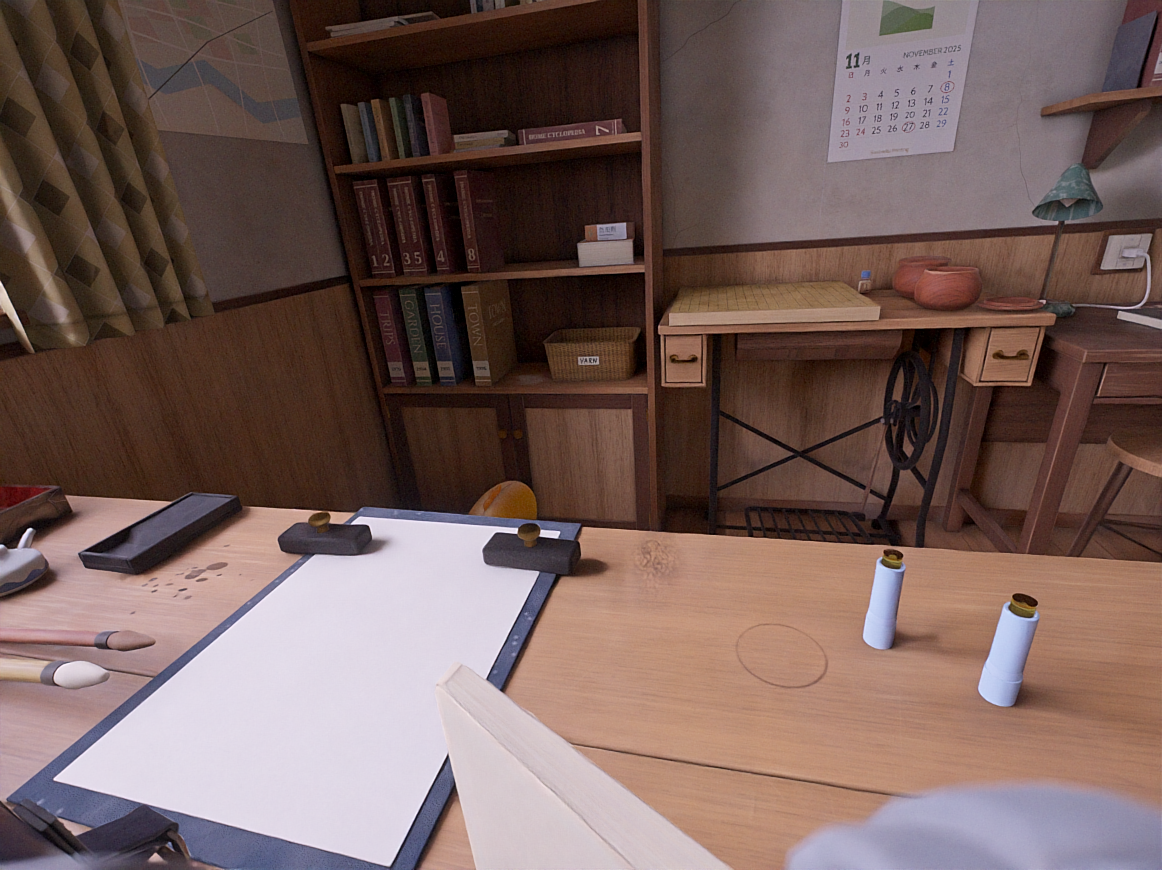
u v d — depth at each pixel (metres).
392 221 1.599
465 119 1.632
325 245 1.535
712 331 1.296
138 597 0.519
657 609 0.450
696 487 1.949
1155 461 1.194
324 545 0.549
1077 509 1.683
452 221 1.591
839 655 0.391
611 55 1.484
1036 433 1.601
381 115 1.449
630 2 1.229
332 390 1.573
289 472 1.420
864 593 0.449
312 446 1.499
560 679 0.390
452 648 0.421
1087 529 1.422
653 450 1.599
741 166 1.529
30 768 0.354
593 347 1.571
